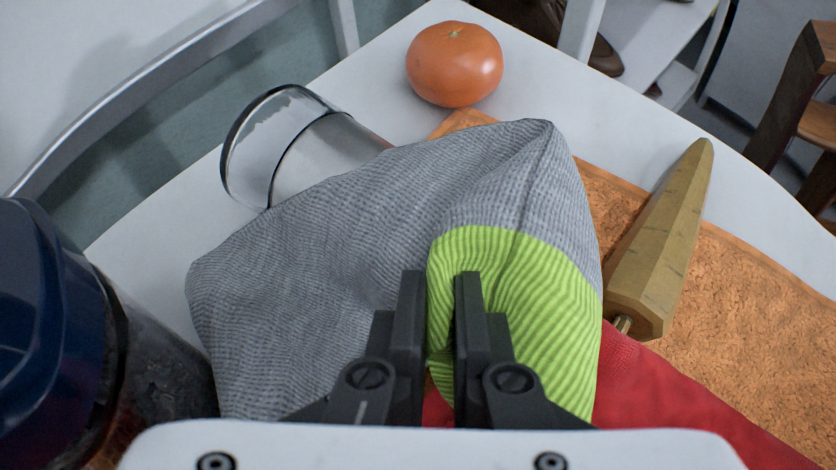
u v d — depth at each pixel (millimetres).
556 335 135
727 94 1174
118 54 370
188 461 65
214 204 251
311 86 296
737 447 159
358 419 94
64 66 329
